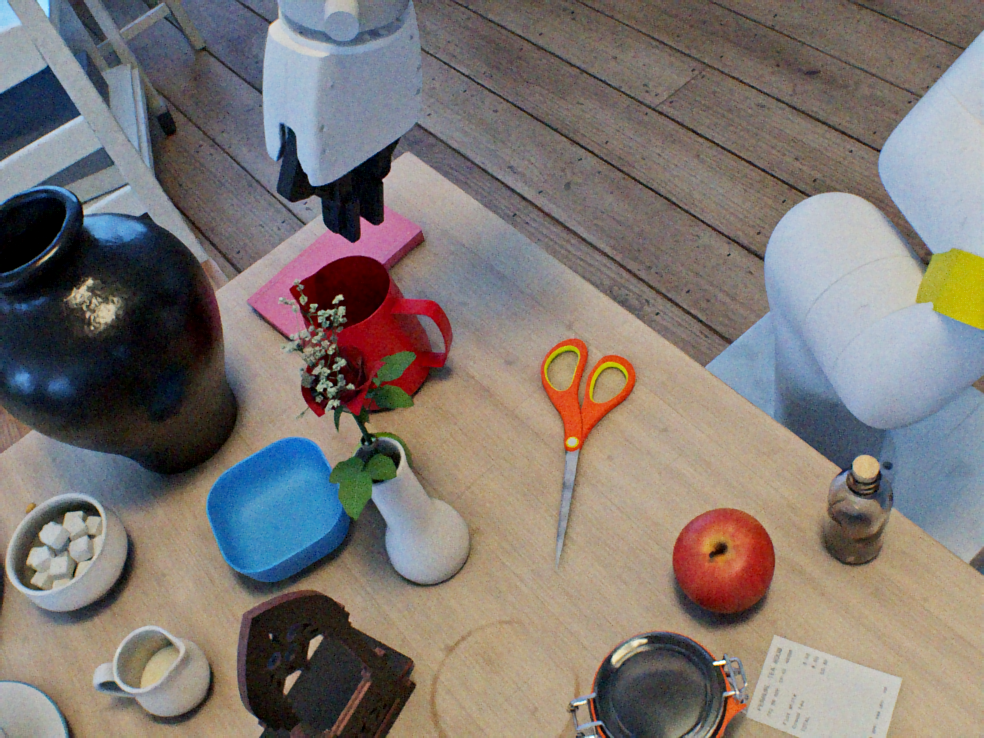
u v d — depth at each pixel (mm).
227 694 688
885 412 621
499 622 676
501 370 802
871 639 613
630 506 705
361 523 747
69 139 1234
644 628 651
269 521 760
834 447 794
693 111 2027
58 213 673
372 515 749
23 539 749
